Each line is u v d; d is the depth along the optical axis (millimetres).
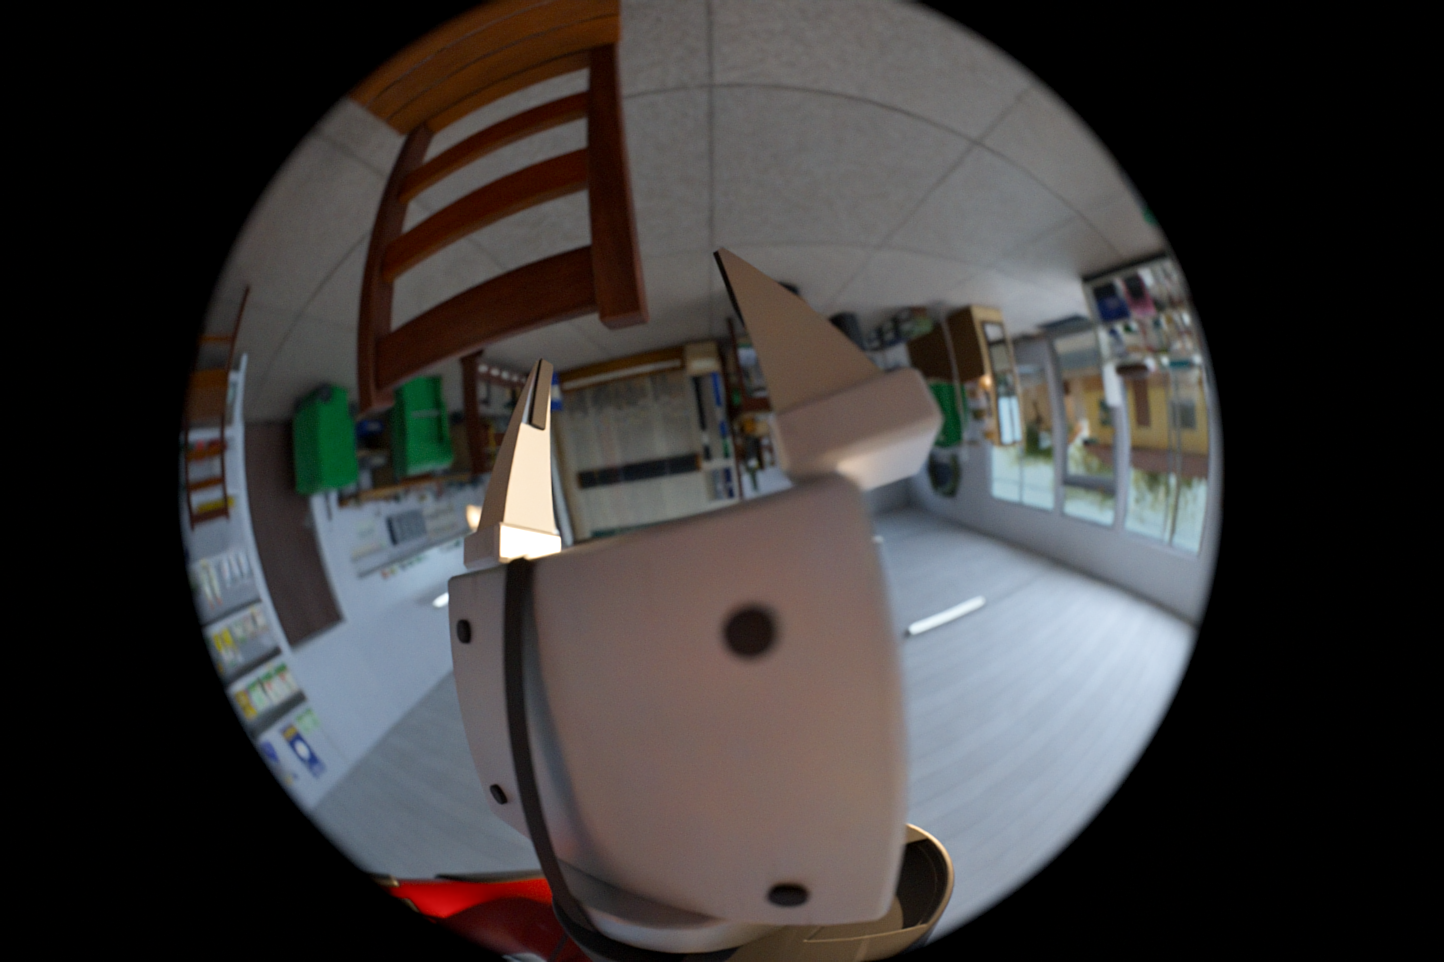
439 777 1229
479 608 56
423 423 2038
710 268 1631
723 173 848
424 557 2986
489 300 212
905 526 6117
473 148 165
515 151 516
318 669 994
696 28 190
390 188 149
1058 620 1740
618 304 212
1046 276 1126
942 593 3339
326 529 1642
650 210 1033
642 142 640
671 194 948
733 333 2490
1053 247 758
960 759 1109
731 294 77
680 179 863
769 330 62
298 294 399
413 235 185
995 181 536
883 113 433
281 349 542
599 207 192
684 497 3374
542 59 112
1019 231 800
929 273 1618
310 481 1130
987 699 1493
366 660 1682
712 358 3001
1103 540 1756
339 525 1833
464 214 188
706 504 3376
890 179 786
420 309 1148
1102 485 1826
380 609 2149
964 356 2411
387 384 219
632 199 208
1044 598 2196
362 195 297
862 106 429
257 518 750
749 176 870
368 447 2330
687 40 235
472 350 228
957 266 1433
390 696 1780
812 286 1969
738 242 1374
